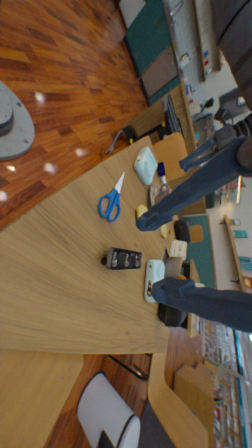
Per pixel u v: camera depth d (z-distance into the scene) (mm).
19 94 628
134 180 313
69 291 141
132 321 238
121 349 201
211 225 2135
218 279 1485
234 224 1867
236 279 1379
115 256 185
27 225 114
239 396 5270
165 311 323
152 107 1436
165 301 104
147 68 2179
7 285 96
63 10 924
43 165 720
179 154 919
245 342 5150
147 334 282
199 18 1758
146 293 279
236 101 2346
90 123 1094
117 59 1696
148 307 301
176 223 588
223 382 5247
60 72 863
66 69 912
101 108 1253
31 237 116
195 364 4404
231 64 226
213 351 7074
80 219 168
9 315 94
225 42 208
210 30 1812
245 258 1445
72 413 647
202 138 2888
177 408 705
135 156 334
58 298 129
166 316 313
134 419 589
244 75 220
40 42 742
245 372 5499
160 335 345
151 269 294
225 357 6625
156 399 705
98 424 574
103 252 197
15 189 591
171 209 103
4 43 573
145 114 1523
